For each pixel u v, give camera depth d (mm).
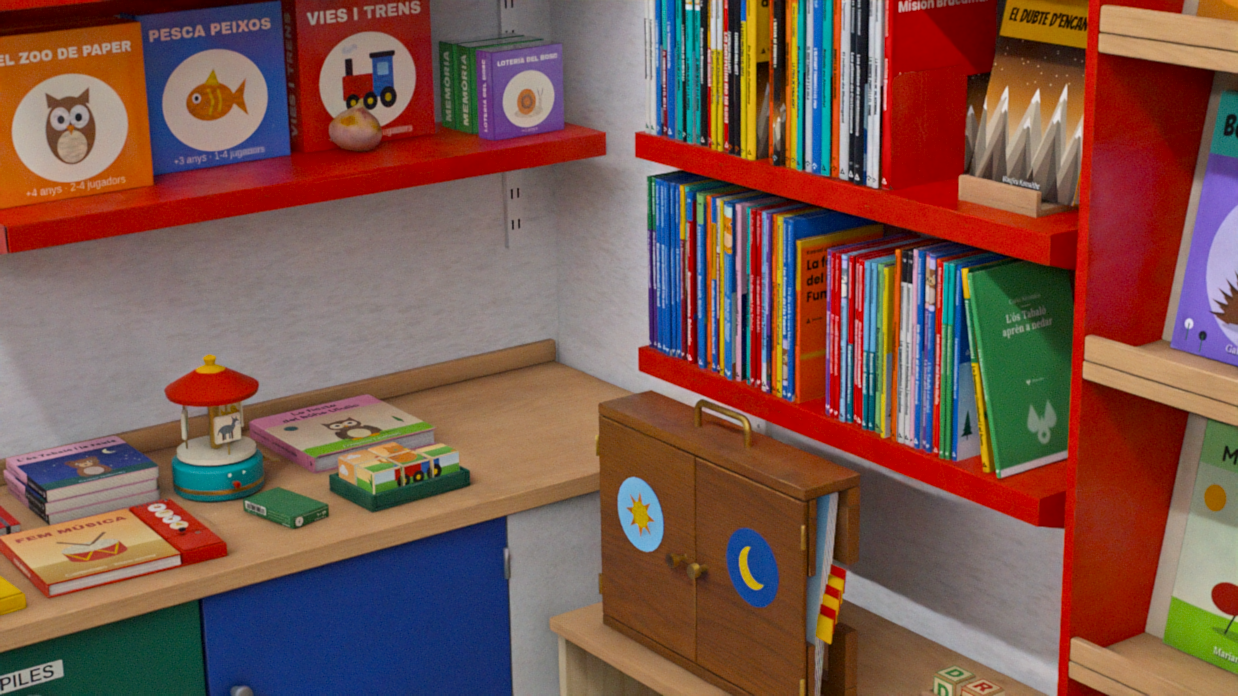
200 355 3156
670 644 2825
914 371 2525
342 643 2844
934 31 2495
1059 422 2495
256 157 3036
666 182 2851
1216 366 2269
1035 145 2413
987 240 2372
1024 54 2435
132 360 3093
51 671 2603
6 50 2727
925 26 2484
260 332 3206
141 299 3080
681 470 2731
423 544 2885
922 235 2778
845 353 2618
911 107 2498
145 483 2917
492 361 3445
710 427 2755
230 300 3164
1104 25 2187
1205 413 2174
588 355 3468
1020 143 2431
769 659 2652
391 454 2944
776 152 2646
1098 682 2367
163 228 3075
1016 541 2741
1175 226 2339
